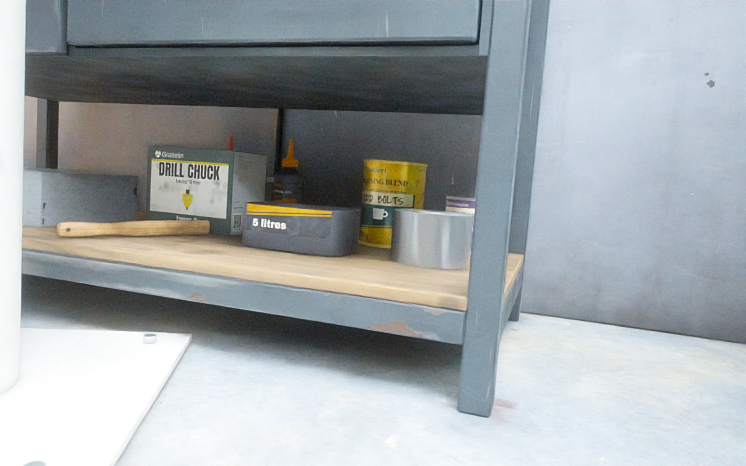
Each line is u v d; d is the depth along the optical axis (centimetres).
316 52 71.0
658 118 112.8
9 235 59.1
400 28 65.2
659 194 113.6
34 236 90.4
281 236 92.4
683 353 100.7
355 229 95.8
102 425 54.4
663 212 113.6
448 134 126.9
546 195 120.8
